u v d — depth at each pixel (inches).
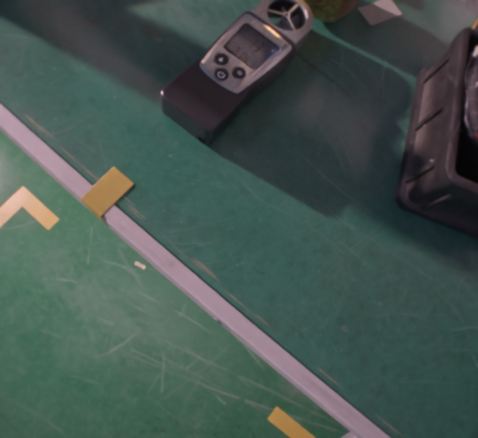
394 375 9.54
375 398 9.32
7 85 9.66
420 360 9.74
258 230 9.85
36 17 10.27
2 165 39.85
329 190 10.45
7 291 37.05
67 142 9.57
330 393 9.16
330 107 11.10
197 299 9.24
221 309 9.22
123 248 39.97
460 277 10.51
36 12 10.31
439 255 10.56
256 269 9.61
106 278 38.98
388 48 12.04
